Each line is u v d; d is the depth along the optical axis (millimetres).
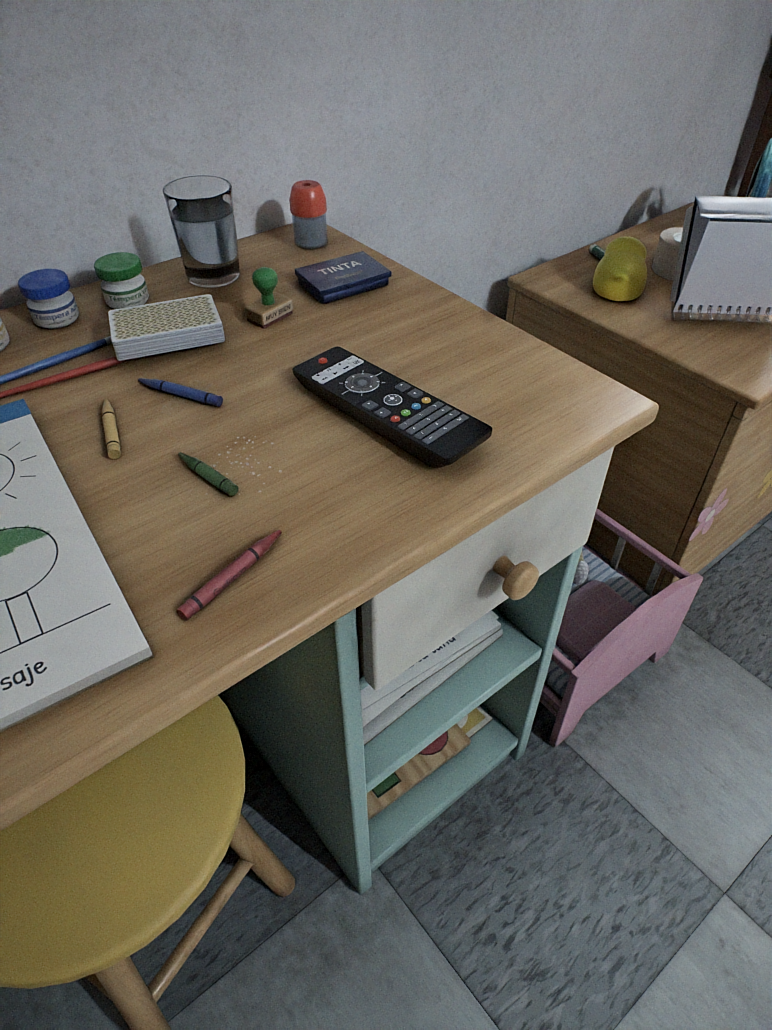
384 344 601
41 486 456
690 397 898
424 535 438
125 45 600
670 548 1040
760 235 838
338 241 753
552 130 984
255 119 707
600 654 836
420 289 674
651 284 1028
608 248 1001
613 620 969
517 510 495
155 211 693
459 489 469
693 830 874
